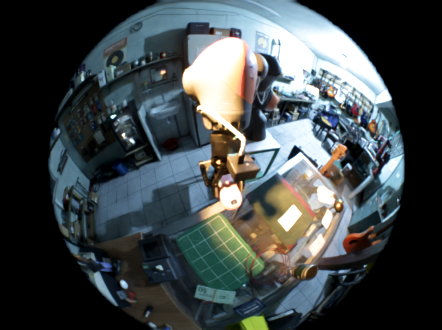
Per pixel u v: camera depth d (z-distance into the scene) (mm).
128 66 574
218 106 168
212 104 169
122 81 746
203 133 1721
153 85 1131
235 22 693
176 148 1932
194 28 568
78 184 686
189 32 604
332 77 1747
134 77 838
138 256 248
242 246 332
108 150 1263
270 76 383
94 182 1254
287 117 2712
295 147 1445
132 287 121
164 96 1374
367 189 1064
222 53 113
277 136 2306
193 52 869
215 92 155
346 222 986
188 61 954
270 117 2909
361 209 787
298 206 406
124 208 1122
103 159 1259
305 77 2383
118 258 198
